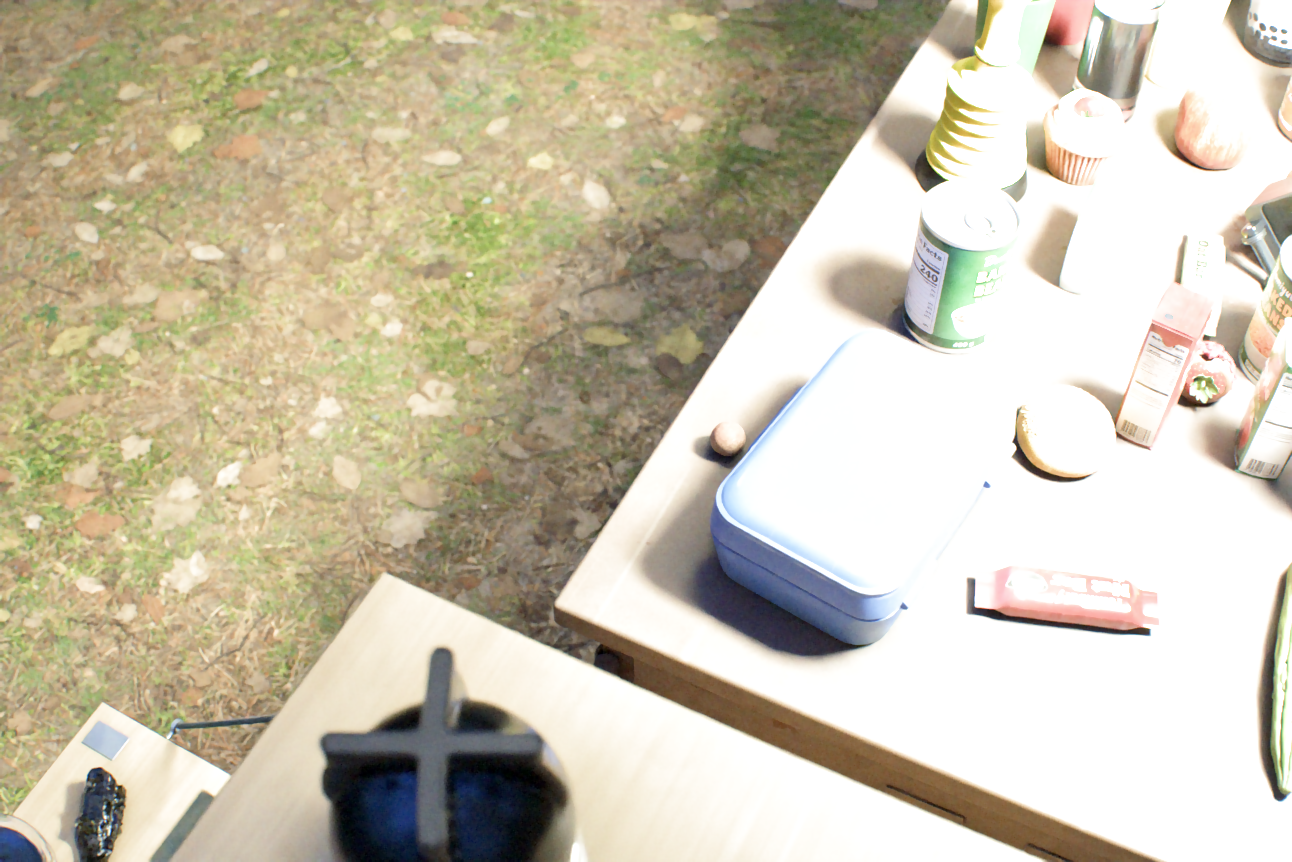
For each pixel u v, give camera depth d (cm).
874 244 115.7
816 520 87.8
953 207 102.6
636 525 96.6
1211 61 135.1
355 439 213.1
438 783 45.4
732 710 94.6
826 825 55.7
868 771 92.0
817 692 88.2
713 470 99.9
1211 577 94.2
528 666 60.4
